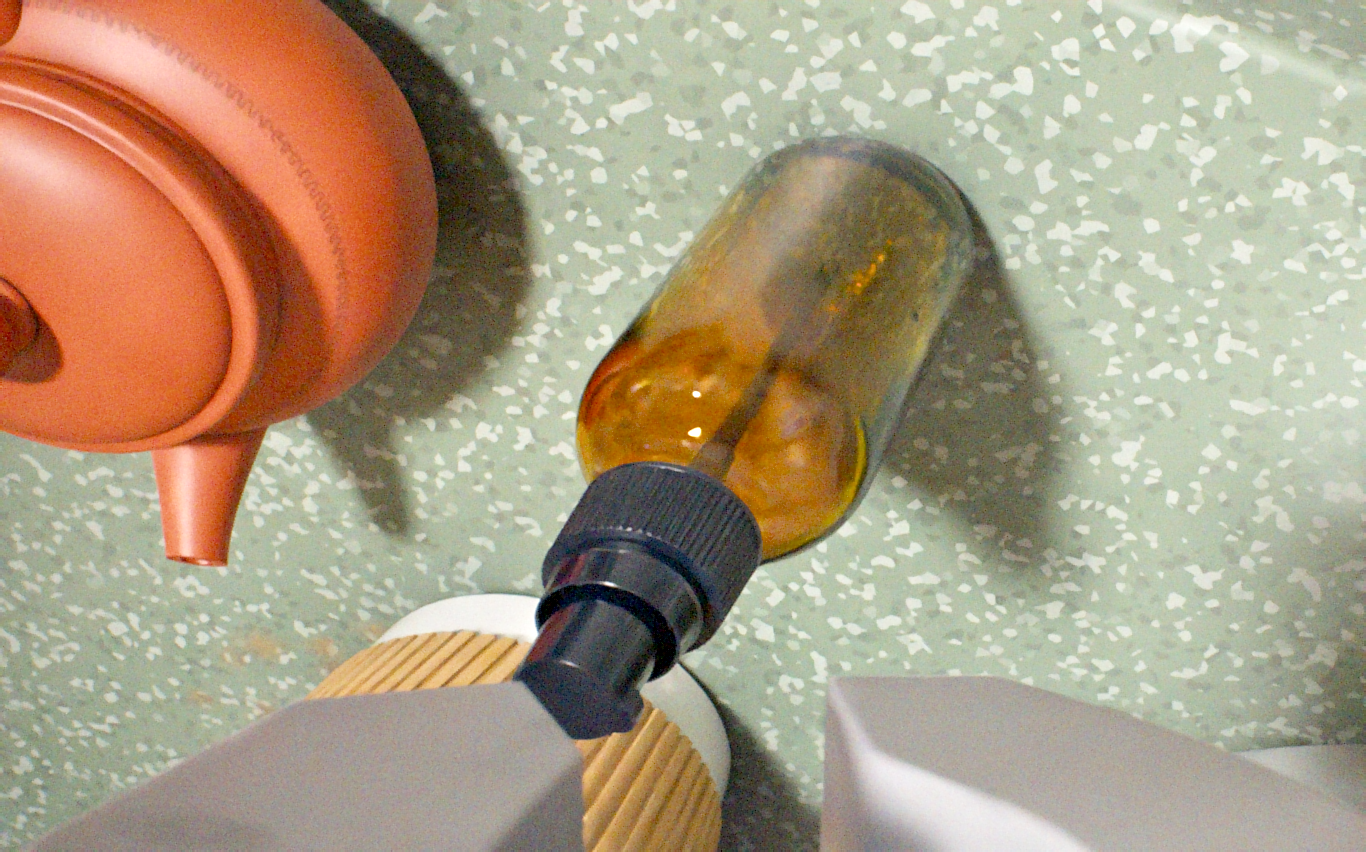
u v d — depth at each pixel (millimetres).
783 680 398
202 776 119
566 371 364
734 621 392
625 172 337
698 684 404
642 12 319
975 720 134
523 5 323
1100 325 336
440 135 340
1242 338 331
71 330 296
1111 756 125
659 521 250
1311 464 343
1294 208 316
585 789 357
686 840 376
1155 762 123
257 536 405
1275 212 317
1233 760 124
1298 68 303
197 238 292
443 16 327
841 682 146
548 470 379
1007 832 113
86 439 315
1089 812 112
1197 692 378
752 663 397
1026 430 351
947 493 363
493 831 107
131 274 291
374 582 406
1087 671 381
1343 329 327
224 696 435
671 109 328
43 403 307
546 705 240
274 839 106
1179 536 358
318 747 126
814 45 316
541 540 390
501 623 388
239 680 431
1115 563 364
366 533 398
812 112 323
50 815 473
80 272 290
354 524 397
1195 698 379
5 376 304
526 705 137
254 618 419
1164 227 322
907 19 310
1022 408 349
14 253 289
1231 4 307
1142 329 334
